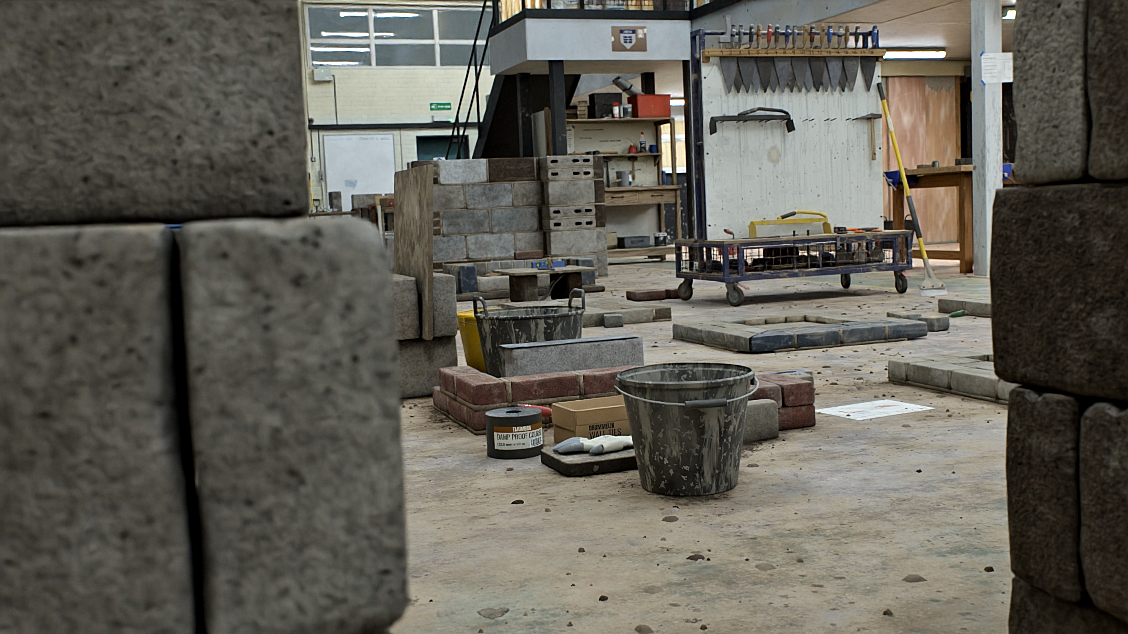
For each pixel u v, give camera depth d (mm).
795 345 4986
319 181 19857
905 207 14411
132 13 749
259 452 564
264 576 569
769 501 2516
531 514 2494
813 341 5012
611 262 13704
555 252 10521
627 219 13598
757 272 7244
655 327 6195
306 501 573
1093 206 1149
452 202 10405
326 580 579
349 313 573
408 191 4290
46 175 739
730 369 2768
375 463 582
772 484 2665
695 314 6821
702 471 2574
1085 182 1184
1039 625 1280
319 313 568
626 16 12563
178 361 596
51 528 541
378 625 591
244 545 565
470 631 1815
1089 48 1136
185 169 765
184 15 758
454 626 1840
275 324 562
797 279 9399
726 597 1919
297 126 785
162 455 554
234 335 557
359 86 19986
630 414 2637
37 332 533
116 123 750
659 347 5317
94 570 548
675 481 2585
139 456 550
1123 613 1152
